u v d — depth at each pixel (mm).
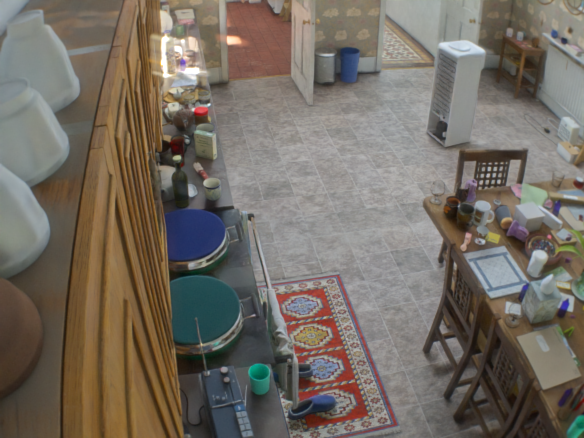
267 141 5139
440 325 3381
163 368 1127
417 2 7206
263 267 2529
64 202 609
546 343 2280
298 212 4294
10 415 374
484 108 5826
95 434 409
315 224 4180
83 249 548
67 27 1140
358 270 3787
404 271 3780
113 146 812
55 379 412
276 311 2307
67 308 489
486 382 2506
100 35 1073
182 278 2298
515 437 2212
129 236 893
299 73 5906
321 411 2861
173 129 3456
